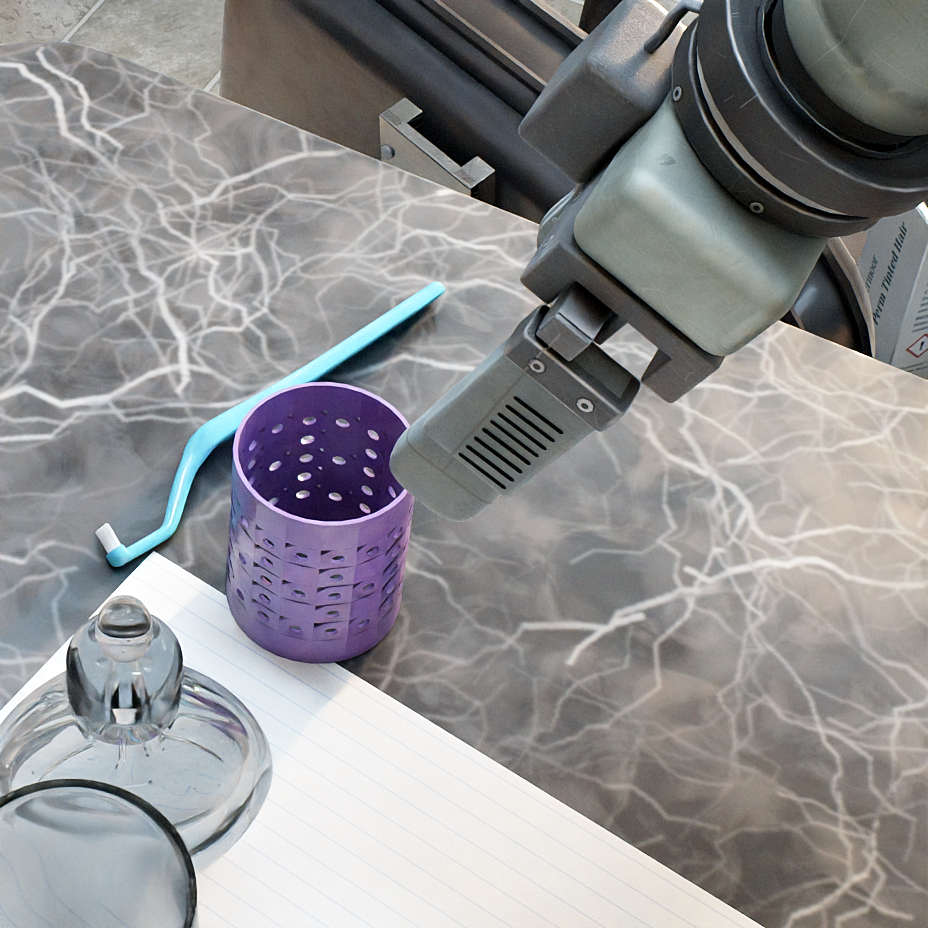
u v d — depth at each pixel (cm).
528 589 82.6
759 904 74.9
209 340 90.1
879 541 83.7
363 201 94.6
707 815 76.9
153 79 99.2
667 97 60.0
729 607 82.0
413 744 78.8
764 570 83.0
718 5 57.2
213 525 84.6
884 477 85.4
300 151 96.4
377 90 116.5
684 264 58.0
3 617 82.3
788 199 57.6
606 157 61.5
